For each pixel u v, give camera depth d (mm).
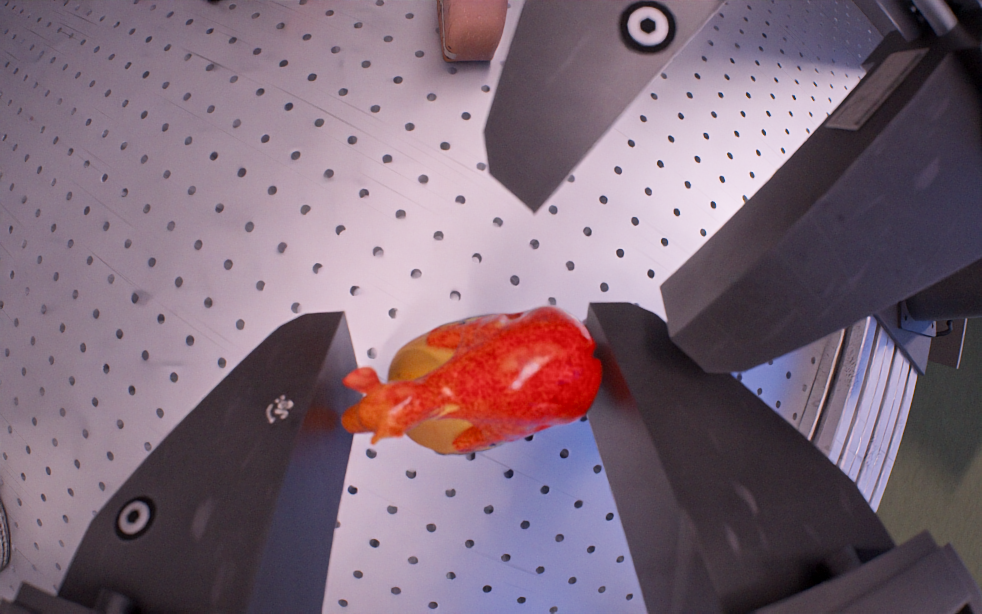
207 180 202
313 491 62
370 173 224
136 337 188
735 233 71
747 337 63
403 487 217
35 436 161
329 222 218
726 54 290
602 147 256
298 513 54
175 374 198
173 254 196
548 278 242
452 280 230
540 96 56
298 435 59
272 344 78
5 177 160
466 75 240
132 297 189
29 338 165
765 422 62
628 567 242
